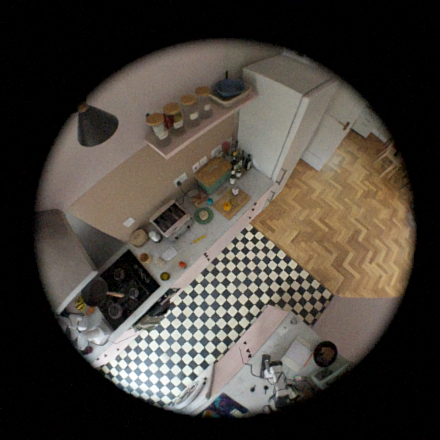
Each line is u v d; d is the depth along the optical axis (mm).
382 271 2363
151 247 1613
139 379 1901
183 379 1924
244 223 2313
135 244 1538
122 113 811
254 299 2274
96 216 1135
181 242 1629
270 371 979
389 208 2747
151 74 763
